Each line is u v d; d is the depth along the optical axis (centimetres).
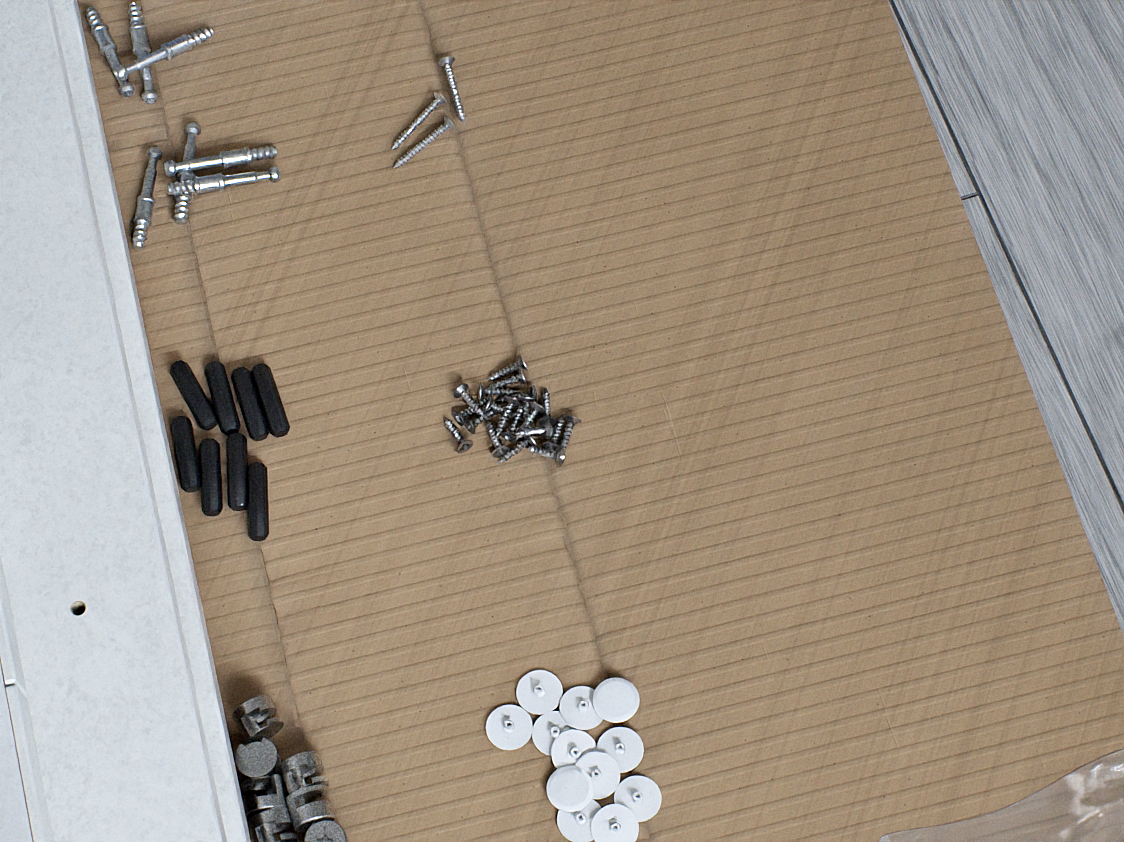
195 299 93.1
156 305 93.1
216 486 89.2
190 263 93.8
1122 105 96.2
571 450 90.2
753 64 96.9
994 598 87.4
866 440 90.0
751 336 91.9
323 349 92.1
